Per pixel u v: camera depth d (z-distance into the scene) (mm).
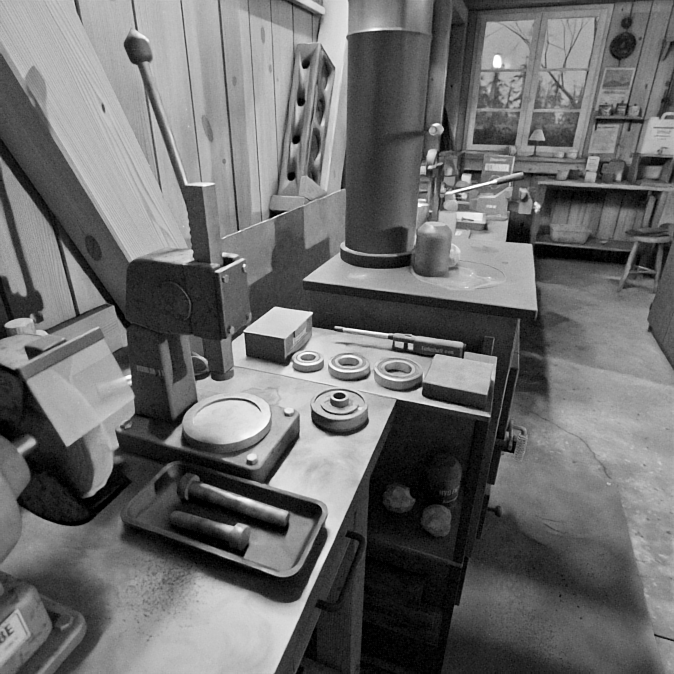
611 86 3947
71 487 433
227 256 558
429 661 1063
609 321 3210
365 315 1037
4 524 333
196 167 1119
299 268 1369
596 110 4054
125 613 440
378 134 992
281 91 1453
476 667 1180
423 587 1279
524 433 1125
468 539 1204
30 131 644
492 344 957
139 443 633
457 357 906
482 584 1393
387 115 973
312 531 522
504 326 936
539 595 1361
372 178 1034
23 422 394
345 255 1149
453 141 4053
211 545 506
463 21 3934
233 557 472
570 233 4116
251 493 569
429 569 1241
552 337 2971
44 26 597
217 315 543
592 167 4045
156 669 395
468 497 825
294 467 626
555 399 2318
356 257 1119
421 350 925
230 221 1299
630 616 1301
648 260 4223
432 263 1037
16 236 729
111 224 754
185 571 481
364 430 701
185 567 485
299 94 1475
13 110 624
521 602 1341
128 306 587
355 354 898
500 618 1297
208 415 657
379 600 1243
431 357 924
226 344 594
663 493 1736
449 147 4111
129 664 398
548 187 4275
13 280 735
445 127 4075
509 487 1761
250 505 534
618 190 4089
